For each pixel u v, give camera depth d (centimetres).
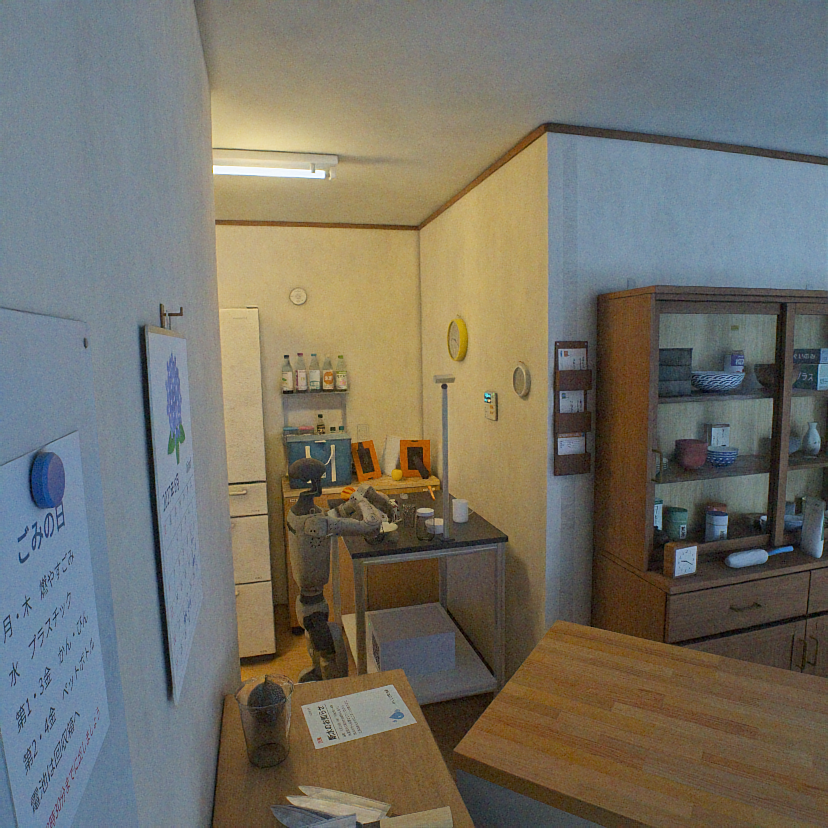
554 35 148.9
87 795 35.2
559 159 212.8
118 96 55.6
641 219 224.3
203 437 123.0
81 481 38.6
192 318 112.5
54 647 31.8
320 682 137.5
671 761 104.4
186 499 85.4
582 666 138.7
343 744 114.8
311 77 170.7
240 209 328.1
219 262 355.4
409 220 367.4
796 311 208.4
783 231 243.2
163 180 82.5
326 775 106.0
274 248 363.0
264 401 371.0
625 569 211.6
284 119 201.9
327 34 146.9
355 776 105.7
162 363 70.4
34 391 31.4
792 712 116.7
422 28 145.1
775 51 154.8
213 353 157.4
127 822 43.6
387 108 194.9
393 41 151.2
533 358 231.4
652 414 195.6
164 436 69.5
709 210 232.2
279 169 238.9
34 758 27.8
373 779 104.8
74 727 33.9
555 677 134.4
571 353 221.1
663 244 228.0
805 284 249.2
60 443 34.9
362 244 377.0
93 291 45.8
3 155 29.5
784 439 212.8
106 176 50.7
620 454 212.0
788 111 196.1
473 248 290.0
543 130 210.6
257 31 144.2
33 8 33.4
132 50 62.3
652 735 112.1
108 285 50.5
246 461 297.3
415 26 144.1
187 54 115.7
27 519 29.4
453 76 172.1
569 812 97.6
